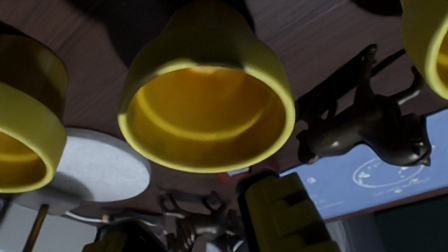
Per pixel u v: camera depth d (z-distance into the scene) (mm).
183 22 171
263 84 197
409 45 145
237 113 219
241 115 216
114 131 322
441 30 119
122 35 228
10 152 239
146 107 193
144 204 473
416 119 199
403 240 2404
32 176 226
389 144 203
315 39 233
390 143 203
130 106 167
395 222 2506
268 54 151
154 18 217
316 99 269
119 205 475
